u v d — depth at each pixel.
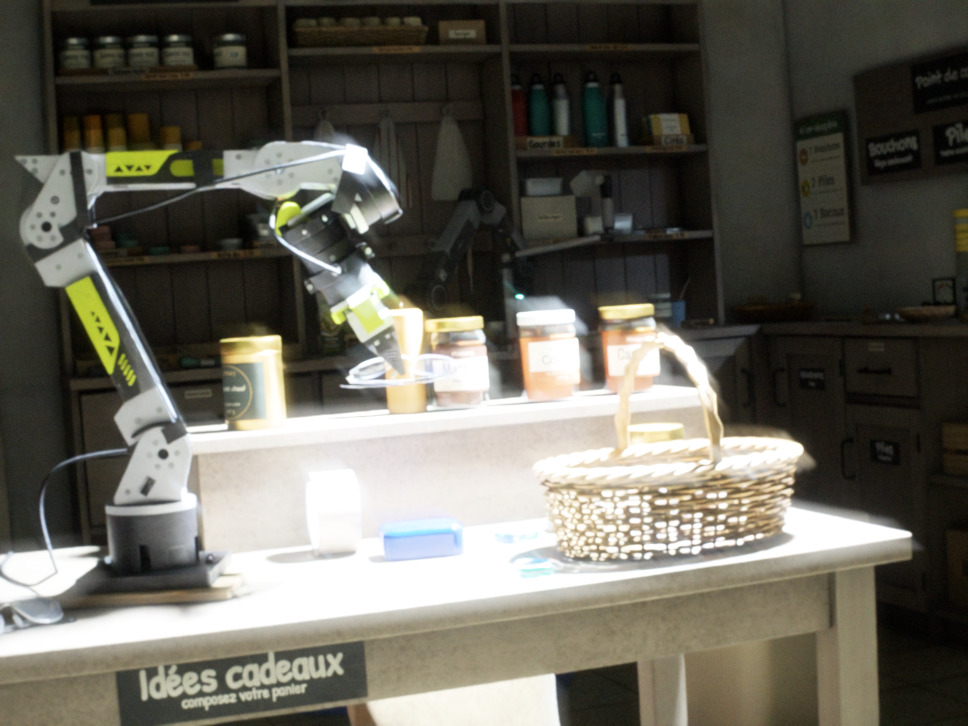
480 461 1.935
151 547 1.588
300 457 1.860
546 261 5.122
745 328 4.913
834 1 5.115
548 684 2.354
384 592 1.543
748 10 5.391
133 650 1.387
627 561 1.623
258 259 4.808
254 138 4.796
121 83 4.481
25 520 4.620
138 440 1.600
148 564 1.638
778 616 1.655
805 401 4.763
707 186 5.088
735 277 5.391
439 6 4.984
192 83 4.606
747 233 5.403
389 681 1.513
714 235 5.077
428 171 4.983
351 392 4.525
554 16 5.115
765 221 5.426
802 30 5.324
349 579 1.627
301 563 1.744
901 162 4.766
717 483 1.617
